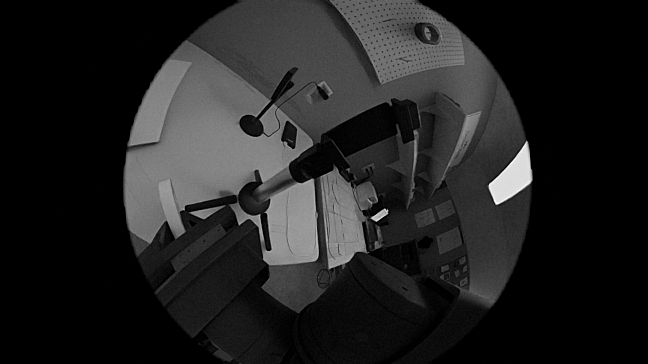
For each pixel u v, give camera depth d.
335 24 0.162
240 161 0.242
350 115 0.544
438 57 0.169
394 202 1.695
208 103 0.166
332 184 0.656
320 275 1.243
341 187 0.761
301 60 0.291
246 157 0.260
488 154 0.484
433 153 0.728
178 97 0.078
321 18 0.136
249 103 0.304
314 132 0.622
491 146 0.401
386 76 0.336
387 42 0.198
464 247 0.786
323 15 0.124
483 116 0.322
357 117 0.083
